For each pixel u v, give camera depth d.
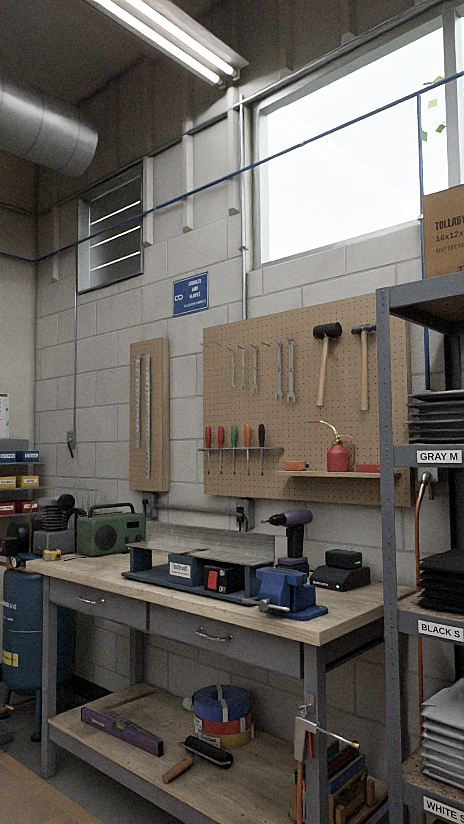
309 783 1.542
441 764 1.423
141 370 2.887
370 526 2.070
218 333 2.538
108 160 3.264
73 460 3.367
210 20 2.750
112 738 2.244
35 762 2.530
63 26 2.779
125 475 3.033
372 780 1.797
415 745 1.924
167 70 2.948
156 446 2.785
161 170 2.946
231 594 1.779
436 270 1.516
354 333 2.042
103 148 3.303
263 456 2.338
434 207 1.526
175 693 2.708
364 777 1.798
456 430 1.415
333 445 2.033
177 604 1.831
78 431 3.345
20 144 2.628
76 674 3.253
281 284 2.389
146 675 2.852
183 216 2.783
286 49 2.402
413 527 1.962
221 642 1.773
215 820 1.764
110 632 3.064
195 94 2.798
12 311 3.618
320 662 1.556
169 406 2.823
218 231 2.649
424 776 1.450
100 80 3.252
